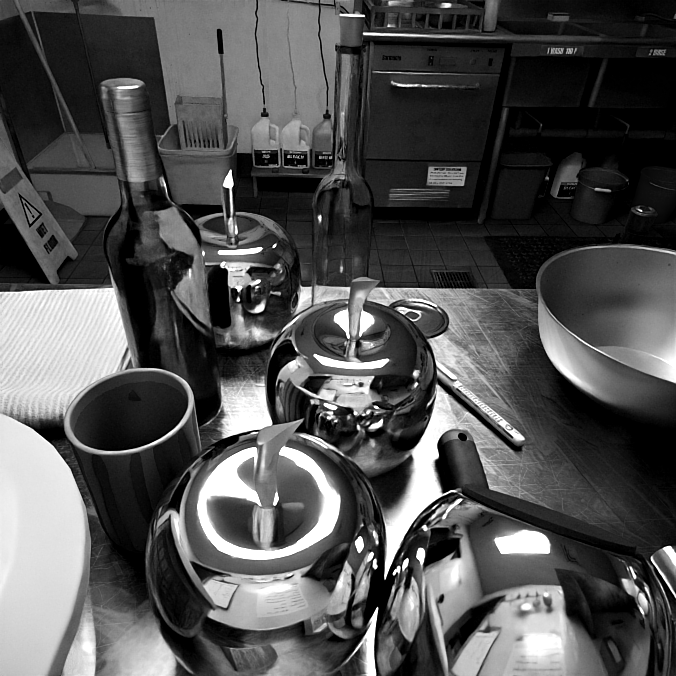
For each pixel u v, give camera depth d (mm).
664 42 2436
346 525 297
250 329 569
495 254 2721
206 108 2836
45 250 2329
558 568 247
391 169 2783
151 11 2888
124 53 2998
